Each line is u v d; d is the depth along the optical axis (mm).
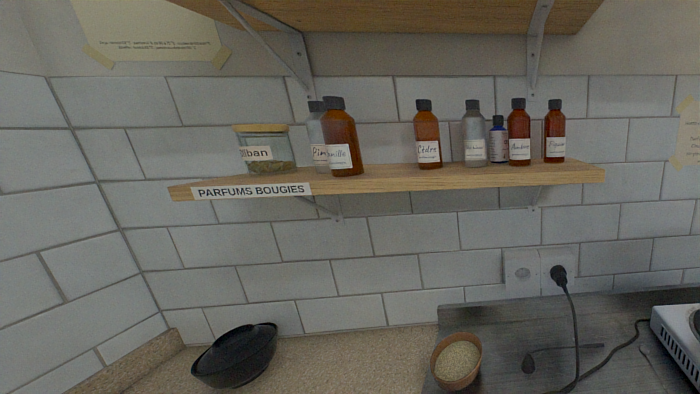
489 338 526
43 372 366
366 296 533
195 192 295
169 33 383
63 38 372
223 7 316
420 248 516
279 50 404
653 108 488
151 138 415
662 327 489
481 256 535
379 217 490
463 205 501
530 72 442
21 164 356
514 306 560
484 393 416
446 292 550
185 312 501
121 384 431
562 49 446
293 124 433
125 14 372
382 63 423
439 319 549
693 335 444
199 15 381
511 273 503
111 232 437
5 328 340
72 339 392
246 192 301
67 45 375
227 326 518
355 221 488
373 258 512
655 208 547
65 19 367
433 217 501
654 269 590
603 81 465
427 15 350
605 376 440
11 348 343
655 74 474
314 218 479
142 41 382
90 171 416
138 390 435
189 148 425
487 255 536
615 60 460
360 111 436
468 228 515
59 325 381
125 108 400
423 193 486
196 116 413
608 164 509
